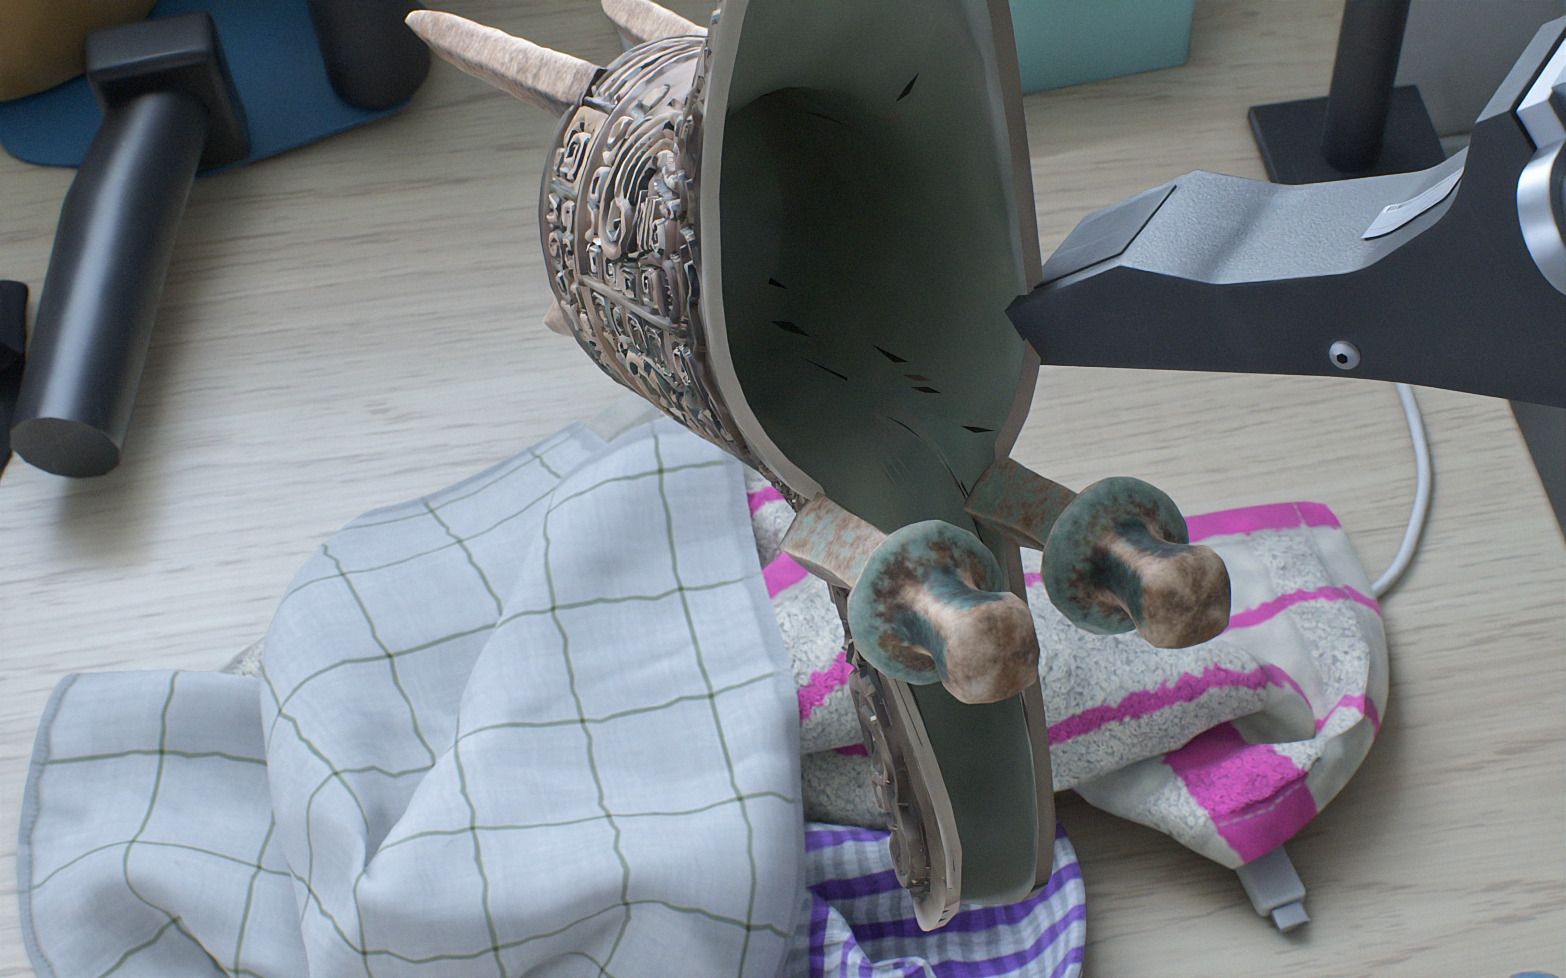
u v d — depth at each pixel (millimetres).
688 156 354
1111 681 691
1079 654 691
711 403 364
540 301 824
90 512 781
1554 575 757
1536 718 730
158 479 787
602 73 415
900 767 366
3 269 836
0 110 872
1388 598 754
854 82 378
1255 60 877
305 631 706
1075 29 852
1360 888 701
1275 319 351
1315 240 353
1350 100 818
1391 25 794
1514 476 777
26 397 762
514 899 642
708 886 650
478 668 697
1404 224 344
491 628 717
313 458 790
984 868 385
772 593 704
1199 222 365
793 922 669
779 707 680
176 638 755
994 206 375
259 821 712
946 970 685
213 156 847
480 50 459
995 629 317
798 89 407
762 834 662
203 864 692
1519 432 787
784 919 664
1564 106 318
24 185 857
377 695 697
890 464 390
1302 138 848
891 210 408
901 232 406
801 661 687
